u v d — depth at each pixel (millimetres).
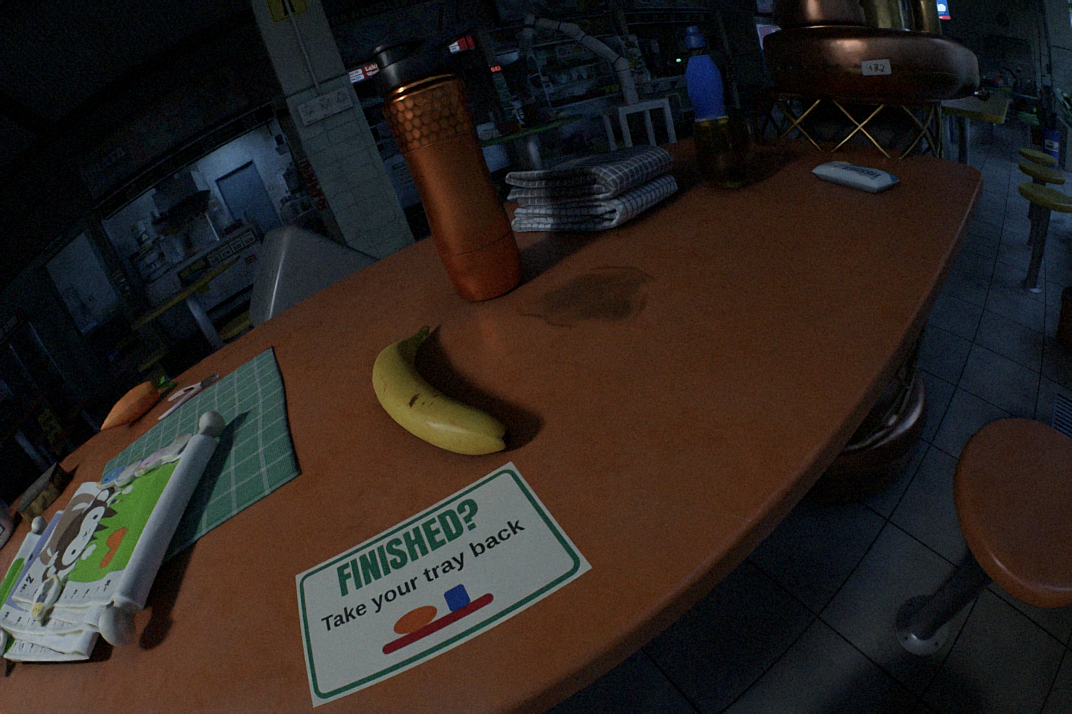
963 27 4674
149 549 189
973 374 830
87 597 168
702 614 708
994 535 247
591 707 619
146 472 288
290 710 118
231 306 4825
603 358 259
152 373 1935
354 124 2202
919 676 393
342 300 537
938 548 561
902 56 313
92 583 182
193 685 127
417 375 267
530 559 160
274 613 162
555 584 147
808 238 309
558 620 135
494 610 144
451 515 191
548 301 345
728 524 144
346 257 973
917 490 691
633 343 262
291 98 1958
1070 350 629
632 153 456
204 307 4584
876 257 254
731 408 192
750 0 6354
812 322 222
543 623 135
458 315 376
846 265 258
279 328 538
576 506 176
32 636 137
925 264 225
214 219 6786
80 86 2256
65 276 5349
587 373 252
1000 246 1206
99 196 3149
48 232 2952
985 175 1896
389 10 3928
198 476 263
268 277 913
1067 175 1470
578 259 402
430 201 334
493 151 5679
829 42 375
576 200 445
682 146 777
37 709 90
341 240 4999
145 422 438
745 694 540
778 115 5616
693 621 703
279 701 122
